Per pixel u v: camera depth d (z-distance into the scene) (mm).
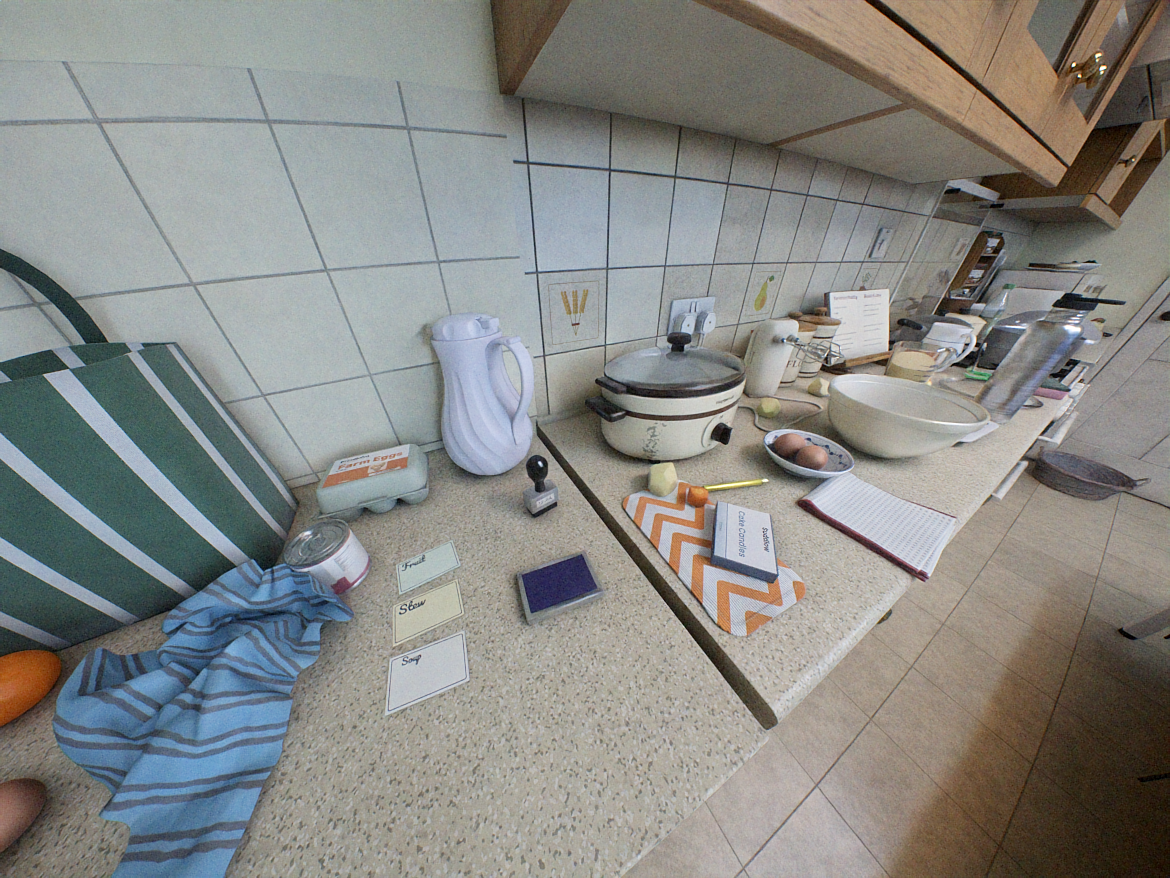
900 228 926
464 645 279
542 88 360
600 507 452
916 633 1029
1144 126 752
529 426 497
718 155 537
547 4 236
